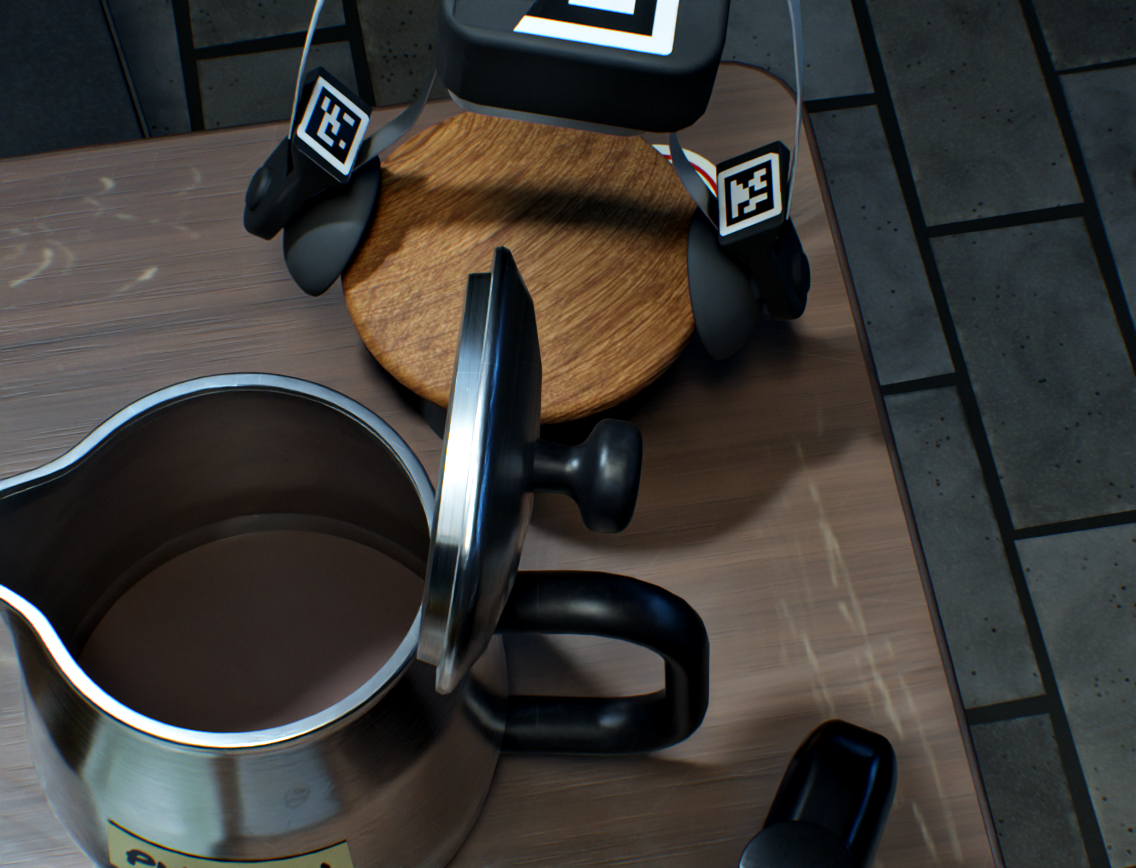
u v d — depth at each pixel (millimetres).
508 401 531
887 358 1616
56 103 1125
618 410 728
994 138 1691
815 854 529
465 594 516
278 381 621
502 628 606
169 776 594
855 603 716
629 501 542
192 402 625
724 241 668
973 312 1632
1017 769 1494
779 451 737
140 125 1126
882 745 564
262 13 1731
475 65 506
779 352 752
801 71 627
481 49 500
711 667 707
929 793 691
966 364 1616
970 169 1680
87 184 775
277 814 602
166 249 765
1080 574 1550
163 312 756
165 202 773
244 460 679
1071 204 1671
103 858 641
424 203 695
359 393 744
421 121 787
